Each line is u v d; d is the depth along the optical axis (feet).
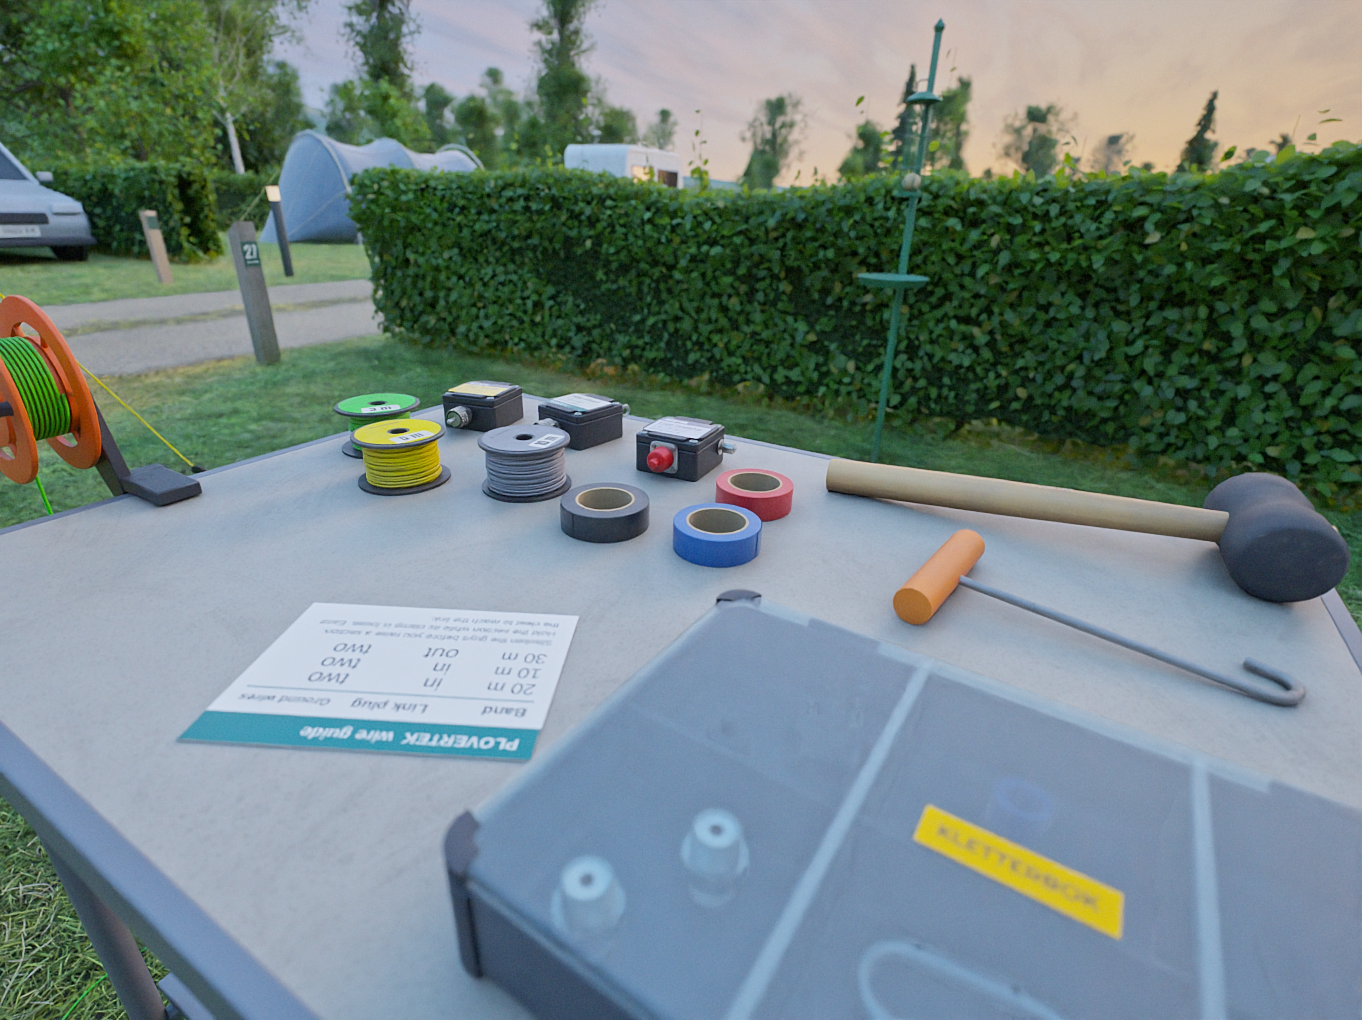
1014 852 0.615
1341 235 6.388
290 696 1.002
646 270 10.678
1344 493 7.208
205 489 1.695
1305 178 6.458
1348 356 6.775
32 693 0.999
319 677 1.043
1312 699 1.060
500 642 1.137
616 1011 0.517
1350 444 7.101
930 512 1.678
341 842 0.782
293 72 134.831
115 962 1.718
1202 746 0.960
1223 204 6.844
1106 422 8.154
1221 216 6.903
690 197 10.086
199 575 1.316
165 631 1.147
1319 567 1.255
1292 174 6.610
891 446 9.210
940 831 0.634
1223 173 6.902
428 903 0.718
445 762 0.897
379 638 1.138
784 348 9.902
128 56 51.286
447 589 1.292
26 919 3.044
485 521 1.568
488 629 1.170
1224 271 7.062
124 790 0.842
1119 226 7.402
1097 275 7.641
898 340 9.156
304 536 1.477
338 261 32.728
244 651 1.103
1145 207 7.114
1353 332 6.774
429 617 1.199
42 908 3.095
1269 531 1.273
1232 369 7.383
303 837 0.787
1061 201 7.595
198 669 1.058
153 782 0.855
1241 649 1.178
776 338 9.913
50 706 0.975
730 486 1.637
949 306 8.515
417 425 1.783
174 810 0.817
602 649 1.132
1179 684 1.086
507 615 1.211
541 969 0.566
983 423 9.294
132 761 0.885
